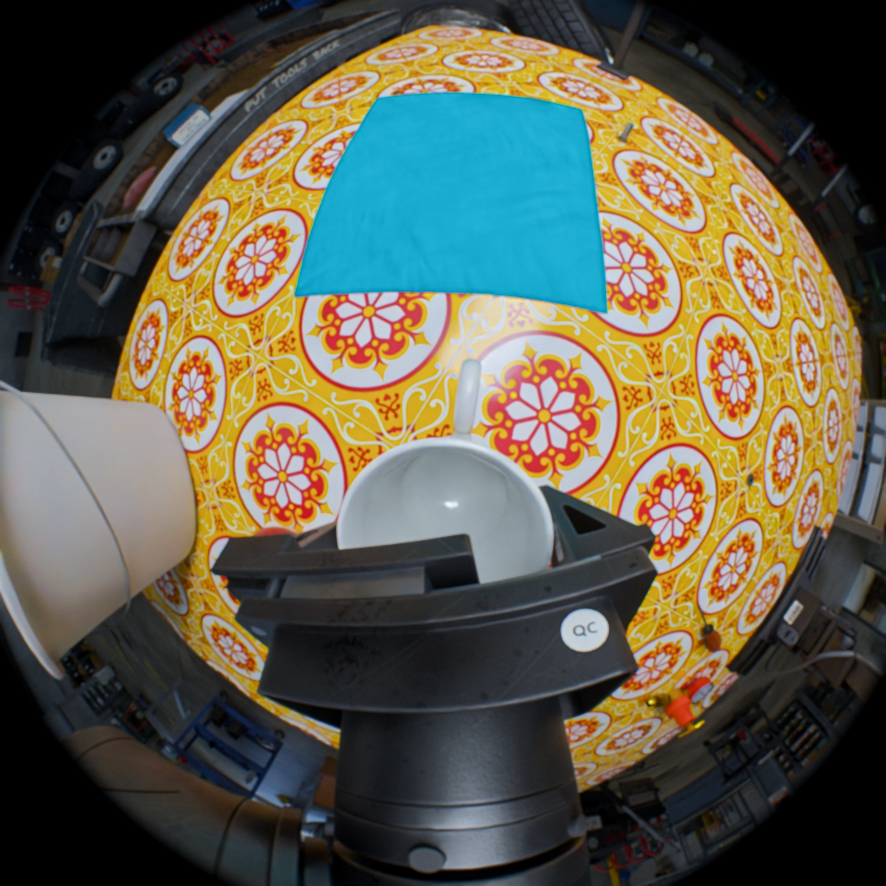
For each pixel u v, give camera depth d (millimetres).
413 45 152
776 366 198
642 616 246
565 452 232
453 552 67
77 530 87
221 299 236
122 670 2202
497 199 207
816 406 192
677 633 246
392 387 236
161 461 210
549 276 214
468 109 187
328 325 233
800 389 195
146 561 173
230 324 239
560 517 103
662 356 215
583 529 105
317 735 315
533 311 221
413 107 189
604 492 234
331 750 1430
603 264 208
